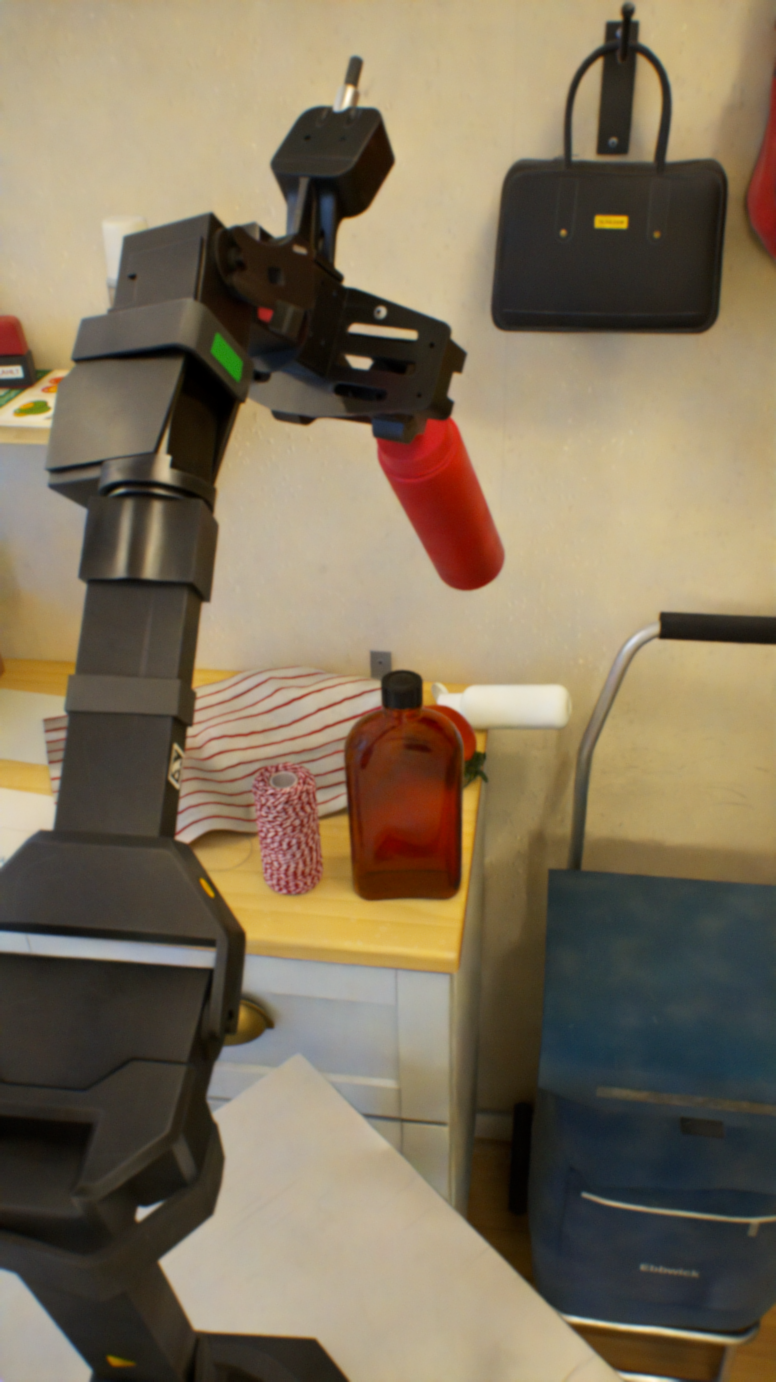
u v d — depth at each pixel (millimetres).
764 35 823
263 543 1134
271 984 924
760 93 844
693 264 851
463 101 878
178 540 412
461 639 1163
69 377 440
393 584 1138
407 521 1095
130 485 412
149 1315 405
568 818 1280
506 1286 729
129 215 905
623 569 1089
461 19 846
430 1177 1049
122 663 406
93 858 385
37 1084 349
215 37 879
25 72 914
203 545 419
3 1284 740
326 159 504
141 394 420
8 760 1097
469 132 890
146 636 408
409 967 879
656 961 1075
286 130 909
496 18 843
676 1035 1000
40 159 952
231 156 927
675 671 1146
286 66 883
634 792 1244
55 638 1243
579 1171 1121
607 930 1111
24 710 1170
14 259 1005
